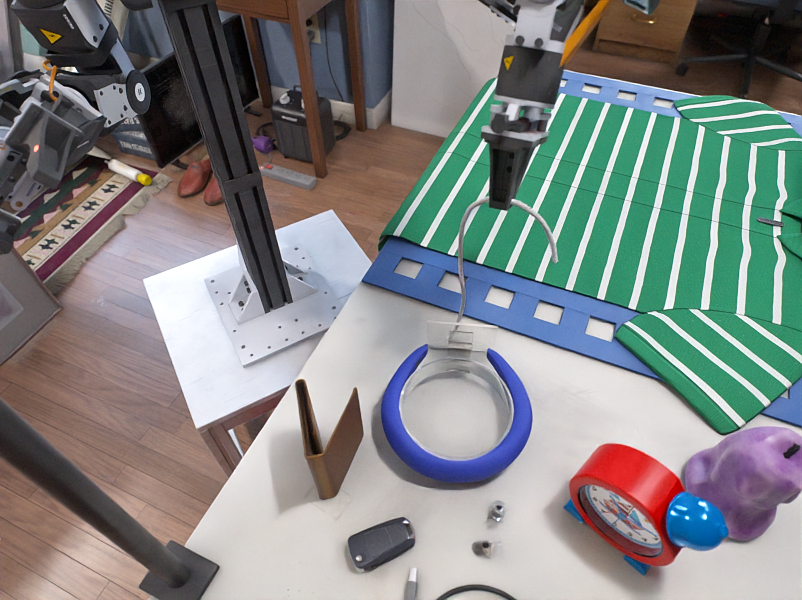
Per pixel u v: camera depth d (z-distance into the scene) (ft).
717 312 2.478
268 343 3.487
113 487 4.532
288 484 2.038
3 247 1.483
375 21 6.904
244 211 3.014
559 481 2.029
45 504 4.451
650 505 1.602
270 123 7.908
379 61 7.347
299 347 3.504
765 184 3.045
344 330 2.490
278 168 7.074
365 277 2.669
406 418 2.203
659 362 2.302
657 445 2.113
